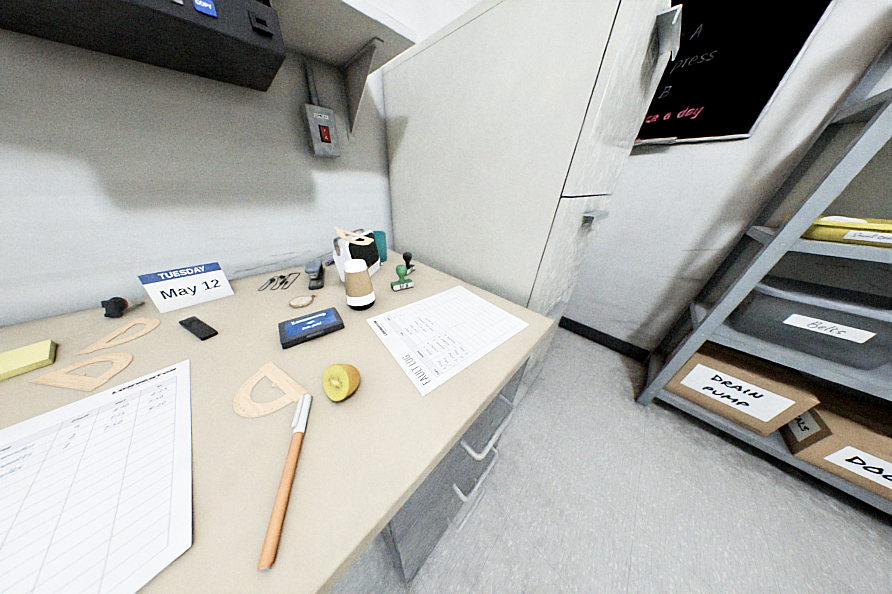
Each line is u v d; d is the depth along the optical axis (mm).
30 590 142
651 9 323
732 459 853
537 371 853
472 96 465
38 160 354
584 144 355
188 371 304
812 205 592
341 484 197
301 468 207
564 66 341
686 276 1065
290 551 160
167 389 278
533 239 465
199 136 459
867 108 566
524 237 479
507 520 681
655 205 1067
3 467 200
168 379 291
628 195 1127
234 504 183
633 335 1305
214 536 166
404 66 575
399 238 866
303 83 541
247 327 398
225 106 468
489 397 288
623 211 1161
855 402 797
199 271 467
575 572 593
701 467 826
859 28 644
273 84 506
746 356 893
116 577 147
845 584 587
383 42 457
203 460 210
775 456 790
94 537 163
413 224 768
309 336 360
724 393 864
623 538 653
